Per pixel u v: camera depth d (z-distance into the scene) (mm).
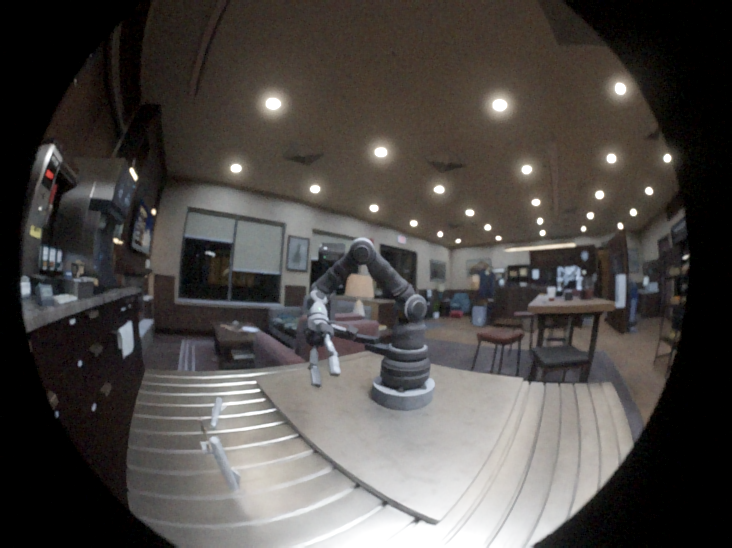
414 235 6974
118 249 1277
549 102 1027
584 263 4260
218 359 2244
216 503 106
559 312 1039
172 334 2670
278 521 112
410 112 1820
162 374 425
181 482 111
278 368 723
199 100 1373
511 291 4731
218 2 358
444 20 676
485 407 396
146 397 279
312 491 191
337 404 479
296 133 2245
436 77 1288
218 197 3359
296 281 4329
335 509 155
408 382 470
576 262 4527
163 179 2490
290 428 369
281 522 112
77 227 423
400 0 577
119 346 626
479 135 1952
